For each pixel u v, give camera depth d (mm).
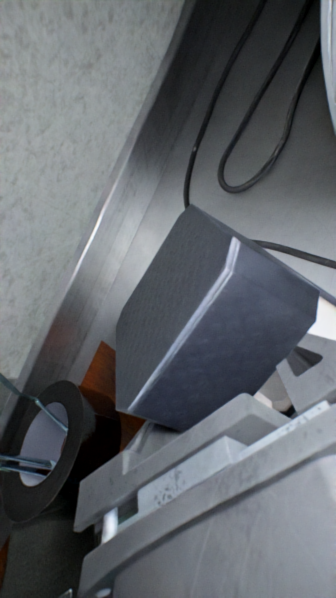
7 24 268
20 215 319
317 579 64
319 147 299
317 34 331
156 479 104
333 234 274
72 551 304
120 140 370
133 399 118
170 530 87
